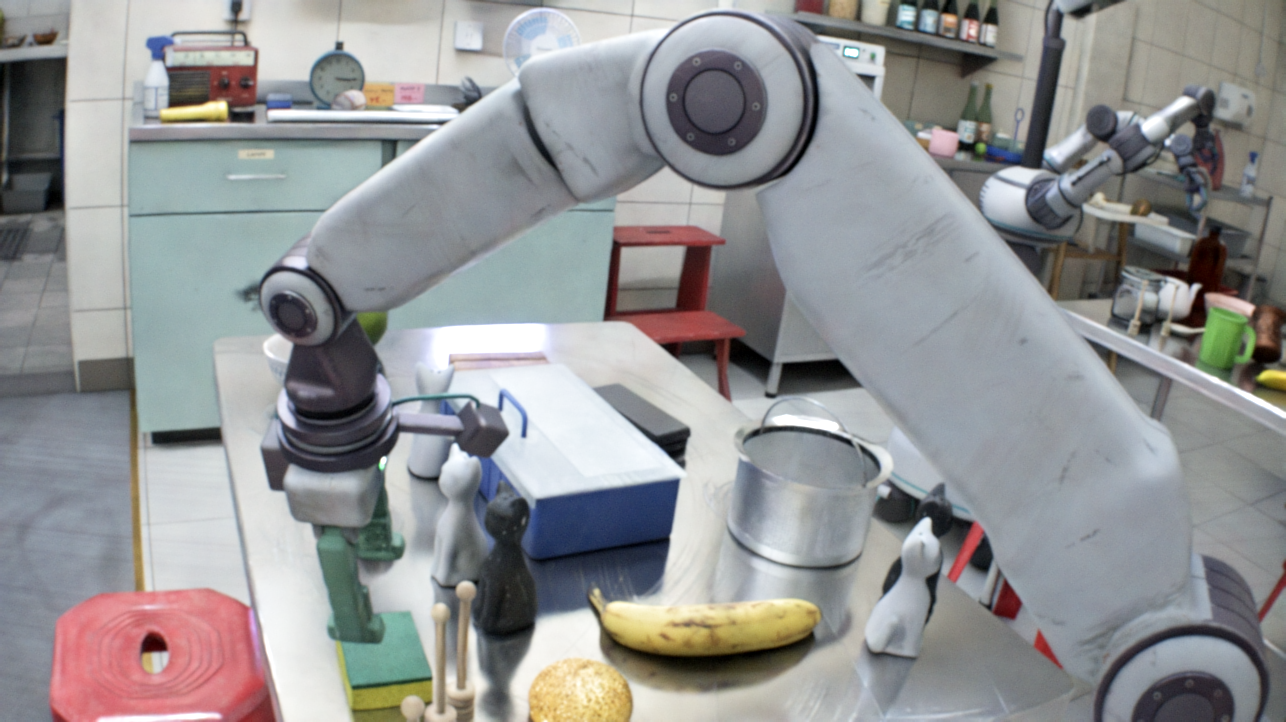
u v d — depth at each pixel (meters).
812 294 0.366
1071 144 2.320
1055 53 2.108
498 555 0.723
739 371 3.515
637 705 0.679
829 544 0.928
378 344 1.261
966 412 0.355
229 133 2.180
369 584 0.770
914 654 0.765
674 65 0.353
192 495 2.230
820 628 0.795
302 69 2.620
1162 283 1.941
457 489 0.760
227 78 2.335
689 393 1.241
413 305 2.576
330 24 2.609
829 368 3.667
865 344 0.364
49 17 4.418
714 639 0.722
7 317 3.073
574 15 2.933
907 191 0.342
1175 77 4.377
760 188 3.227
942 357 0.353
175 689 1.007
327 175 2.342
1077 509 0.346
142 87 2.406
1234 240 4.286
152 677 1.016
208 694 1.013
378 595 0.758
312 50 2.613
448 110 2.571
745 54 0.342
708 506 0.972
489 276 2.648
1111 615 0.350
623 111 0.378
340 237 0.447
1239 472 3.196
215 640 1.106
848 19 3.216
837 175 0.350
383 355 1.228
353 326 0.515
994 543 0.366
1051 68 2.121
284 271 0.465
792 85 0.341
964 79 3.736
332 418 0.512
